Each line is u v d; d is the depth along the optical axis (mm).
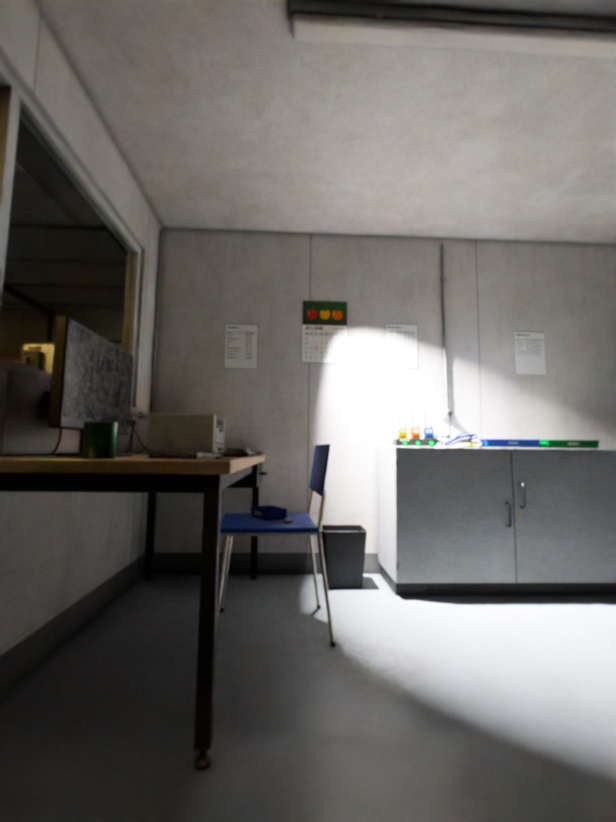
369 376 2789
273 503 2670
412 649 1646
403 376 2800
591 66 1616
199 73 1667
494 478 2294
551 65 1614
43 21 1455
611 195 2418
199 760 1023
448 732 1160
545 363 2857
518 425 2802
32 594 1450
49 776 987
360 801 928
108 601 2072
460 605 2127
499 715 1238
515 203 2507
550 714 1246
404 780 989
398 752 1080
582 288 2929
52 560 1570
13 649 1353
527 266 2927
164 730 1154
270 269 2835
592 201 2478
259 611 2015
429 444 2501
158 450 2211
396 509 2251
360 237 2891
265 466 2693
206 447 2225
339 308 2823
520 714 1244
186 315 2774
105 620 1887
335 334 2803
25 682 1381
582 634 1802
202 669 1034
